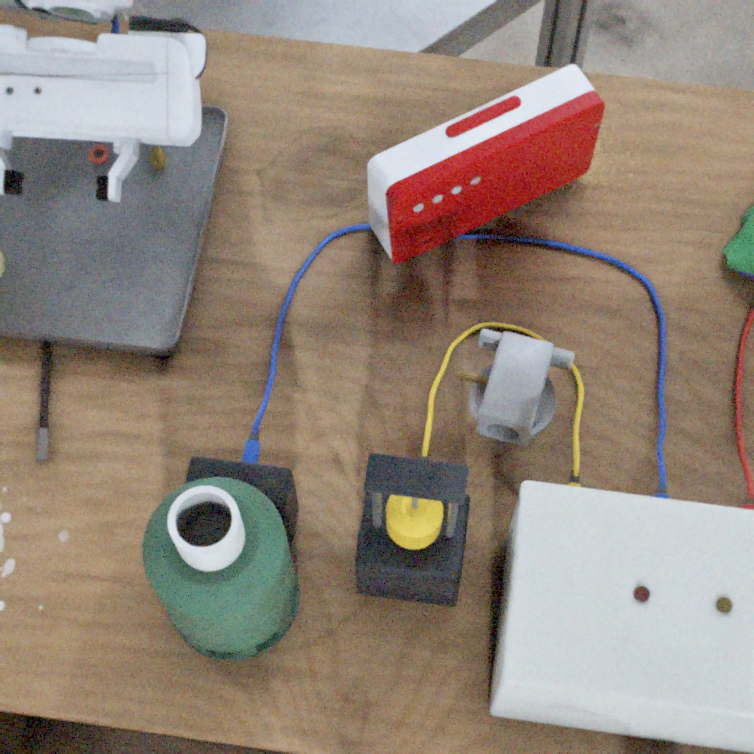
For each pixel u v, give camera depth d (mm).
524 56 2187
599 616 820
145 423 998
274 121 1107
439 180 965
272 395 1006
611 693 801
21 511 970
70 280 1045
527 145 986
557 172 1049
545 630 817
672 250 1056
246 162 1091
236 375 1013
